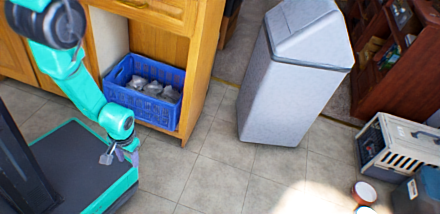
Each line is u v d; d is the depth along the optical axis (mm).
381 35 2214
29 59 1294
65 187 980
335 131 1812
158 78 1499
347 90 2166
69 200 952
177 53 1438
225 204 1313
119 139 706
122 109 660
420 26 1697
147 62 1441
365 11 2406
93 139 1137
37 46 450
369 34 2235
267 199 1374
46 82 1370
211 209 1282
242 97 1622
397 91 1716
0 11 1122
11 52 1291
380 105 1819
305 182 1488
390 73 1649
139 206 1227
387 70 1799
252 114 1409
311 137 1731
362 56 2233
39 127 1404
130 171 1071
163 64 1419
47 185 861
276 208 1350
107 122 649
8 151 656
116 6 946
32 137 1358
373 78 1774
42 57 466
